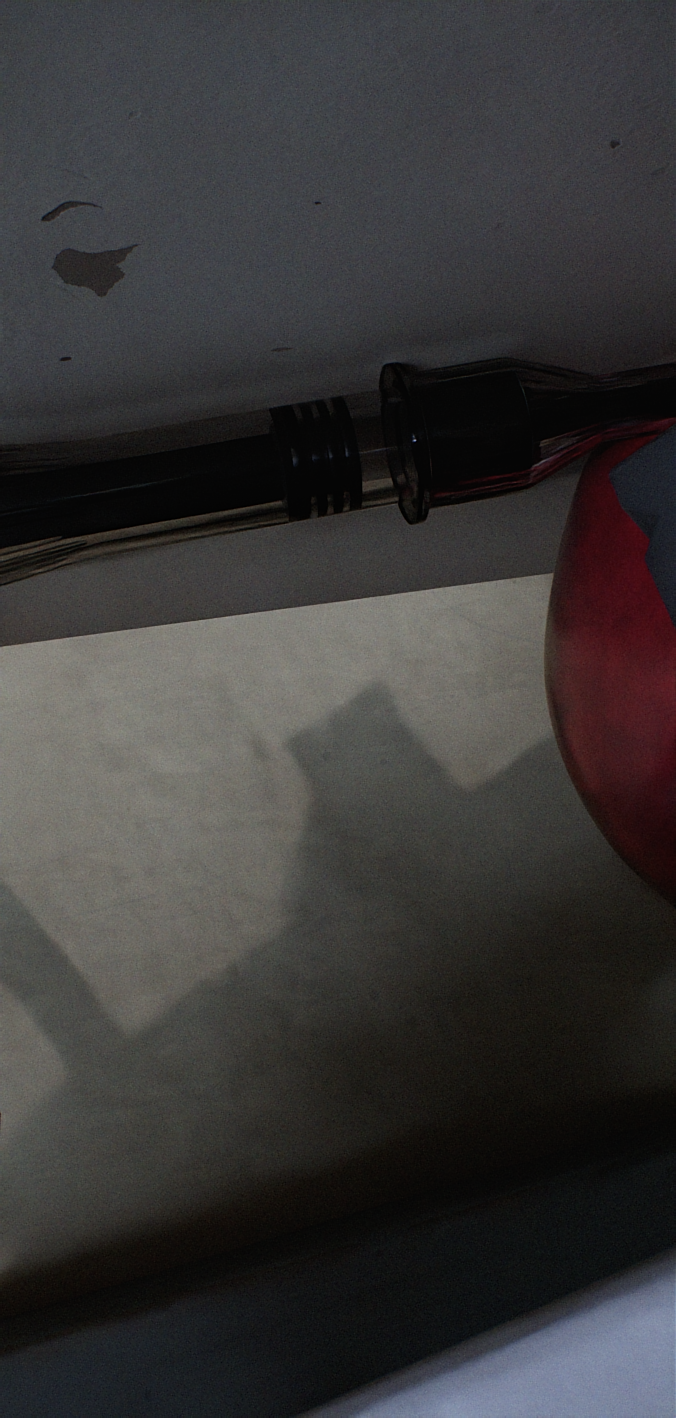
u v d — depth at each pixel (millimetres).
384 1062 220
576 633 142
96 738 216
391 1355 193
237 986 215
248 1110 212
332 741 229
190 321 113
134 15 74
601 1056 232
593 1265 205
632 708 135
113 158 87
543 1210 205
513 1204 203
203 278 106
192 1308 186
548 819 238
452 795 233
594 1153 216
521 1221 203
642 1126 228
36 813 211
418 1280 197
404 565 214
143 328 112
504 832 235
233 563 191
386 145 92
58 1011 206
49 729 214
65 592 187
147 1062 209
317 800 226
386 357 129
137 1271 202
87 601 194
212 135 87
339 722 230
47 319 107
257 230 100
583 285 122
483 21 81
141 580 189
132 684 220
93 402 125
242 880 219
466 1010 226
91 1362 181
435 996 225
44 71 77
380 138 91
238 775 222
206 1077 211
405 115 89
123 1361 182
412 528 193
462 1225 200
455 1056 224
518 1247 202
